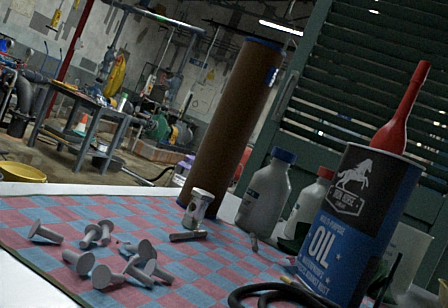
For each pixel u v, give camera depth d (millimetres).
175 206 560
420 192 1656
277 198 597
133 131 10484
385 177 406
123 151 6736
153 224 433
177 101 10073
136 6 9027
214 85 9763
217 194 565
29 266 249
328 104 1823
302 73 1874
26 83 4413
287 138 1856
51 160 4183
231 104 552
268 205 596
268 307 345
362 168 435
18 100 4352
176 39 10263
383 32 1766
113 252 320
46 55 7192
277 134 1873
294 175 1851
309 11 9072
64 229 325
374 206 407
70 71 8151
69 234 319
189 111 9948
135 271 283
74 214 365
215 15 9920
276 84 9201
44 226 315
